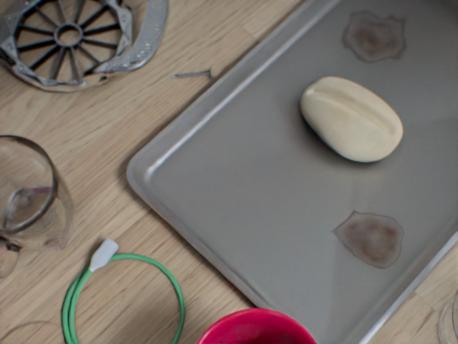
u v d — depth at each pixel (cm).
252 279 40.6
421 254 41.3
